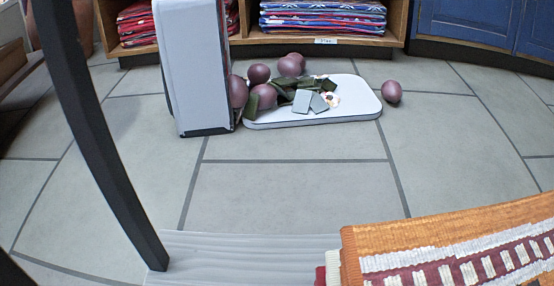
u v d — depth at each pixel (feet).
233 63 3.342
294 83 2.516
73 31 0.505
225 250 1.096
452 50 3.324
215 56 1.957
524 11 2.614
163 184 1.976
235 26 3.214
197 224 1.726
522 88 2.958
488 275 0.538
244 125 2.438
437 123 2.383
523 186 1.754
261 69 2.499
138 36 3.155
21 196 1.872
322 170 2.026
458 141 2.192
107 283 1.397
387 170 1.995
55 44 0.474
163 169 2.087
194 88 2.080
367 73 3.073
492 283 0.520
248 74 2.561
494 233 0.624
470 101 2.663
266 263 1.051
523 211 0.660
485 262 0.567
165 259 1.018
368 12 2.936
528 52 2.971
